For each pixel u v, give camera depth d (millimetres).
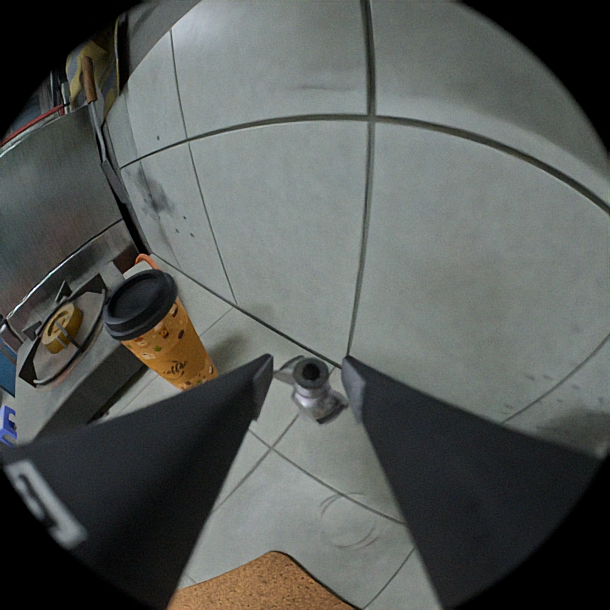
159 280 173
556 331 82
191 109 148
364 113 91
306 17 55
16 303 262
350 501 167
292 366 89
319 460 203
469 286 117
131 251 563
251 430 231
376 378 61
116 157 338
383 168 108
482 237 95
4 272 210
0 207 146
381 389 52
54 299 378
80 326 254
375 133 96
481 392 155
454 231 105
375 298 176
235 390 50
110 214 457
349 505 164
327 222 158
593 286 51
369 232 142
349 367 82
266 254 229
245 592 86
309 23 58
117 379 239
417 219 115
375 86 78
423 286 140
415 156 92
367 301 183
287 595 86
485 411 163
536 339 96
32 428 119
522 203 68
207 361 248
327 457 205
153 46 103
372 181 121
